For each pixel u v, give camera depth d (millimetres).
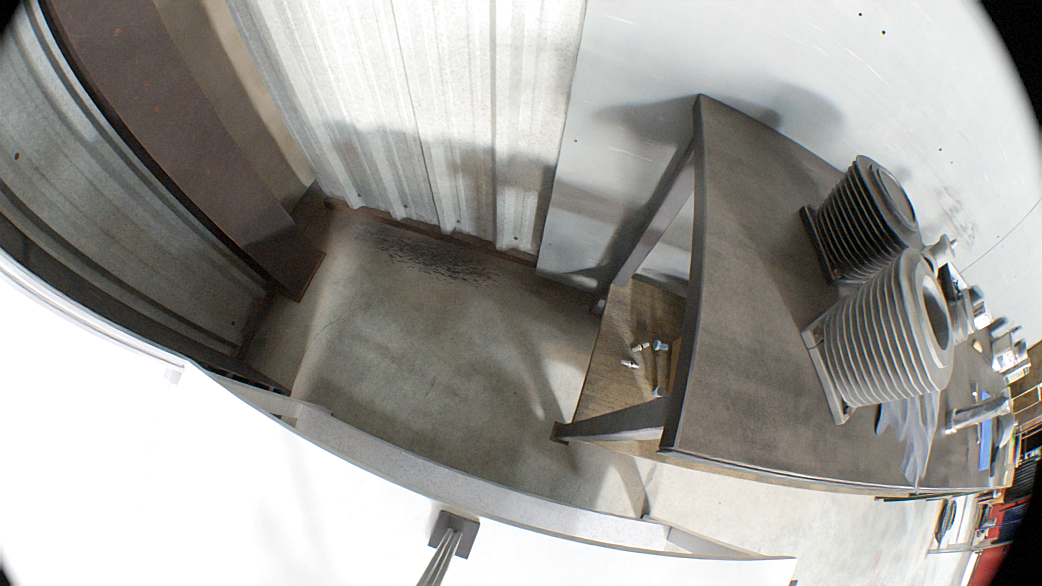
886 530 793
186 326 905
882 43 190
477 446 1124
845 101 330
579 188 854
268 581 364
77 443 238
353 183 1294
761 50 359
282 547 394
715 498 1026
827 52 284
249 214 916
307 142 1118
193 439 449
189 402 475
